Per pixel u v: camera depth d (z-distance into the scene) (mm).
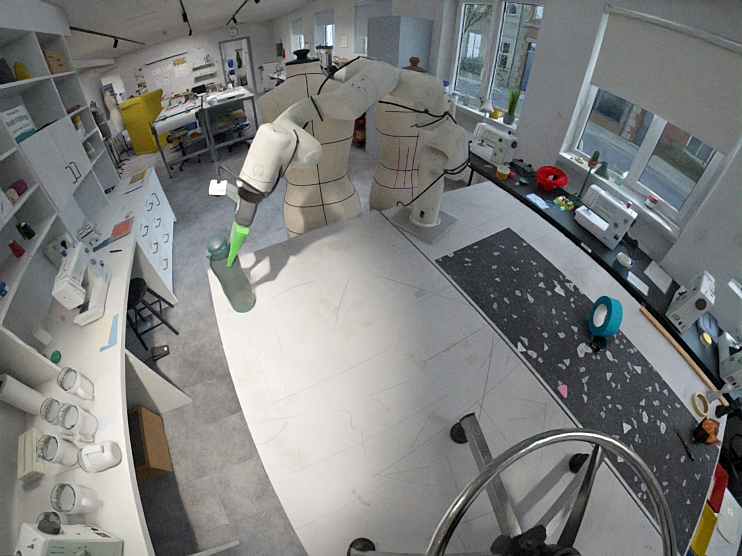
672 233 1227
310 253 951
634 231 1614
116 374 831
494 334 748
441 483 490
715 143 787
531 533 256
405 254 957
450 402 619
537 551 236
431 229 1032
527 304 819
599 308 731
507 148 1934
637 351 677
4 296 558
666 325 1056
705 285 871
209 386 1556
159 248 1924
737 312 875
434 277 890
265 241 2499
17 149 650
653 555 267
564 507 344
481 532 406
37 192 848
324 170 992
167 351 1663
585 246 1471
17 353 569
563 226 1580
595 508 394
